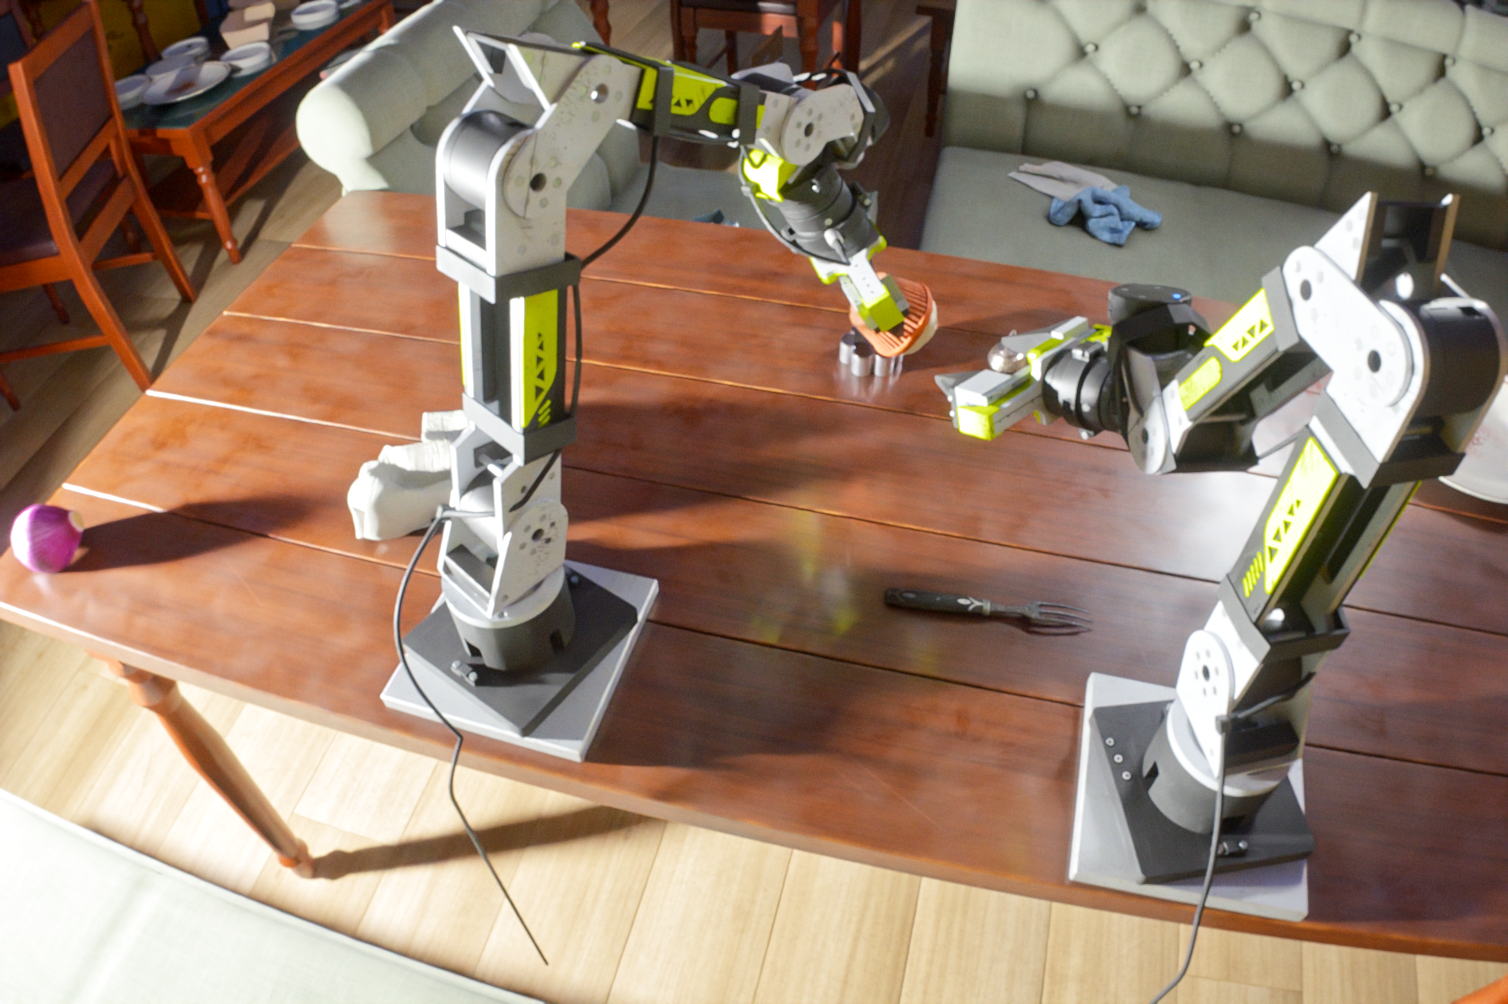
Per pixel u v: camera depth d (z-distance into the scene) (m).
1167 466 0.653
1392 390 0.418
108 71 2.011
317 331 1.133
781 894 1.425
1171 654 0.812
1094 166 2.137
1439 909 0.642
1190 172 2.079
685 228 1.278
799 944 1.370
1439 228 0.432
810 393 1.045
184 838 1.455
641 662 0.810
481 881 1.431
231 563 0.882
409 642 0.785
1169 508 0.930
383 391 1.053
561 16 1.825
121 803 1.490
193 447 0.994
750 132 0.653
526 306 0.588
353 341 1.118
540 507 0.693
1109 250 1.859
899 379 1.061
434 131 1.518
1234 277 1.827
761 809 0.720
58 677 1.660
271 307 1.172
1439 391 0.409
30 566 0.847
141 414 1.034
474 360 0.654
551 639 0.788
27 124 1.701
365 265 1.232
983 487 0.949
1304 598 0.592
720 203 1.962
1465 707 0.764
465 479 0.703
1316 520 0.496
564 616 0.766
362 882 1.421
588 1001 1.309
